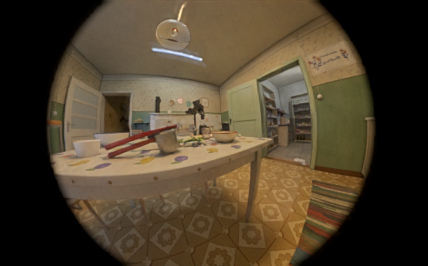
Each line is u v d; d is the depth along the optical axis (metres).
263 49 1.342
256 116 1.732
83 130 0.790
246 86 1.872
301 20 0.469
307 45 0.634
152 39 0.989
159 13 0.584
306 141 2.086
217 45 1.361
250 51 1.465
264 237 0.269
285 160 1.327
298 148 1.779
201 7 0.614
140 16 0.523
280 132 2.326
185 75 2.384
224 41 1.258
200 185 0.982
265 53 1.368
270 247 0.191
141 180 0.127
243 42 1.246
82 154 0.120
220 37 1.166
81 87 0.651
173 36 0.561
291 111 2.767
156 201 0.637
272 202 0.549
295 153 1.521
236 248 0.241
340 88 0.419
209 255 0.211
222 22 0.863
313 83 0.745
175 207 0.602
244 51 1.487
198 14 0.718
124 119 2.538
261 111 1.706
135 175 0.122
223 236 0.337
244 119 1.987
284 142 2.197
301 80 2.196
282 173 0.961
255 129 1.778
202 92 2.877
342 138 0.445
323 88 0.630
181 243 0.278
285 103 2.972
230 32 1.048
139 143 0.231
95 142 0.171
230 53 1.581
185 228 0.399
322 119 0.698
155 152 0.281
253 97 1.760
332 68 0.443
